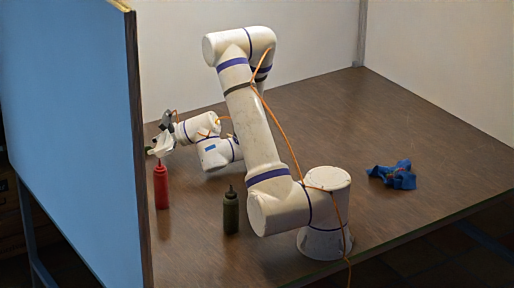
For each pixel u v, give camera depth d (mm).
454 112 4014
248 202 2956
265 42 3084
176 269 2980
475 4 3712
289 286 2952
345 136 3830
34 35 2834
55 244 4306
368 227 3213
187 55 3899
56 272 4110
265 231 2873
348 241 3060
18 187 3655
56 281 4046
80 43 2470
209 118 3470
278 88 4256
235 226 3157
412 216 3278
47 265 4153
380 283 4058
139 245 2494
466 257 4238
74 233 3042
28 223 3741
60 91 2747
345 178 2971
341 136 3830
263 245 3109
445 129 3897
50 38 2696
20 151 3396
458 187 3462
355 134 3848
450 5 3845
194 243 3116
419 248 4304
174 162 3620
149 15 3700
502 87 3709
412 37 4124
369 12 4350
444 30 3923
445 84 4015
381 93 4218
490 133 3847
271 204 2864
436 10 3932
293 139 3802
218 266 2998
